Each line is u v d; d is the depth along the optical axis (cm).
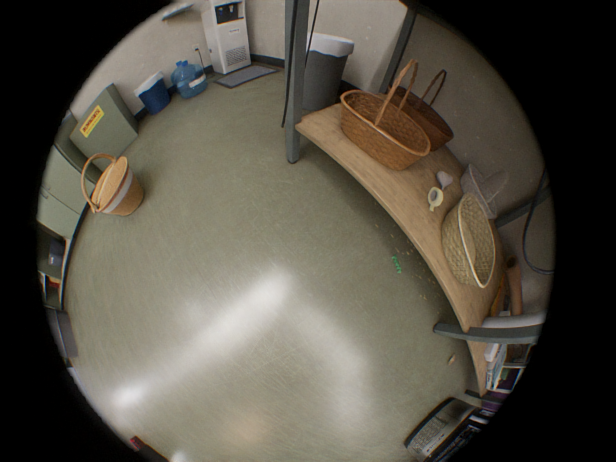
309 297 51.0
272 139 67.3
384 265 54.2
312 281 52.3
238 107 75.3
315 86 58.2
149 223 55.5
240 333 47.1
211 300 49.4
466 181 38.5
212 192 59.6
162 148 67.7
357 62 55.6
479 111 21.5
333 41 31.8
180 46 46.2
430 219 37.7
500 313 27.5
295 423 37.2
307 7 8.5
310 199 59.6
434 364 42.4
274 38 66.8
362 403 39.8
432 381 39.6
